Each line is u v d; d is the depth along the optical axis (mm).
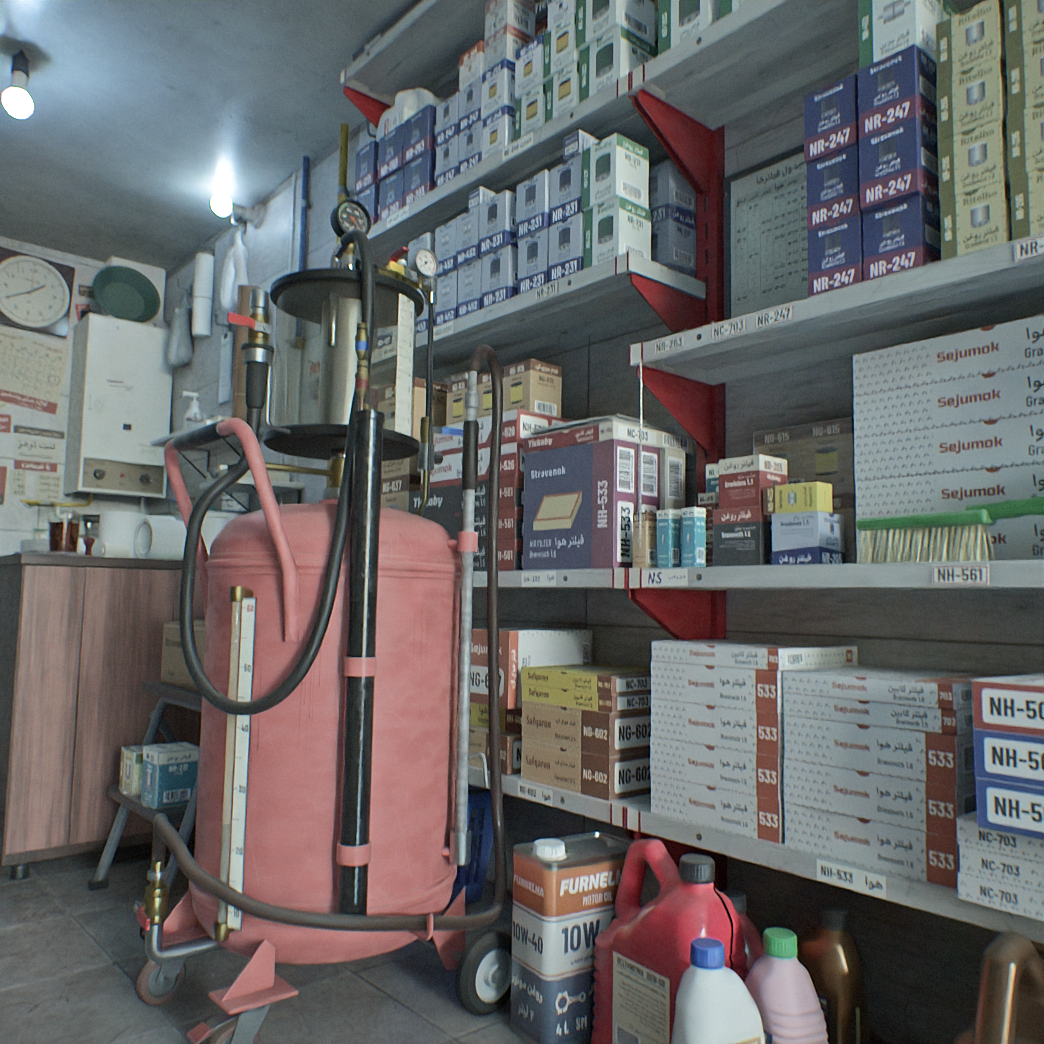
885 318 1203
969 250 1018
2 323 3505
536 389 1691
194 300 3421
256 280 3150
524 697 1568
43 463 3599
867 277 1118
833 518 1212
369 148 2117
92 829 1972
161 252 3677
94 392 3519
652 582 1342
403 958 1522
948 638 1226
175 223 3387
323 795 1203
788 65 1429
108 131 2720
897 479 1151
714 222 1559
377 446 1223
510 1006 1349
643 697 1453
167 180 3036
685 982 1012
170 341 3587
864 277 1121
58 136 2756
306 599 1225
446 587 1349
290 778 1203
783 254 1467
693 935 1096
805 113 1198
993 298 1160
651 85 1488
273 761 1209
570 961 1230
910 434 1140
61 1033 1241
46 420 3616
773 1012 1031
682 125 1529
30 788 1896
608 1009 1194
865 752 1075
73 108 2595
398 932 1240
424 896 1267
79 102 2562
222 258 3417
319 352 2737
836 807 1098
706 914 1110
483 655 1647
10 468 3520
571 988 1228
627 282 1542
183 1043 1220
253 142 2770
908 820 1030
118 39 2267
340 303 1426
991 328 1075
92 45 2294
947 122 1050
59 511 3629
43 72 2417
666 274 1492
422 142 1938
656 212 1579
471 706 1728
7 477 3511
